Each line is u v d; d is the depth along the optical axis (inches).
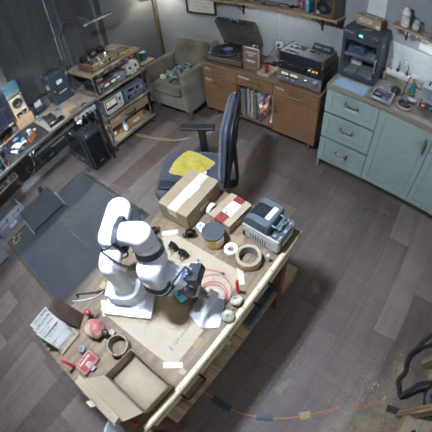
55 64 96.40
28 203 110.58
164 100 128.37
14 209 109.25
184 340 45.25
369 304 79.98
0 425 60.64
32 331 79.90
